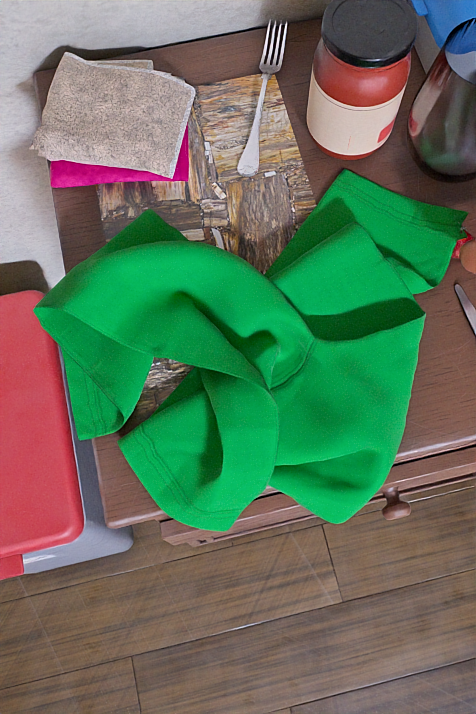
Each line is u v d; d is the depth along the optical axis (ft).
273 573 4.231
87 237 1.902
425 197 1.934
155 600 4.184
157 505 1.643
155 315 1.745
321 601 4.171
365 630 4.110
